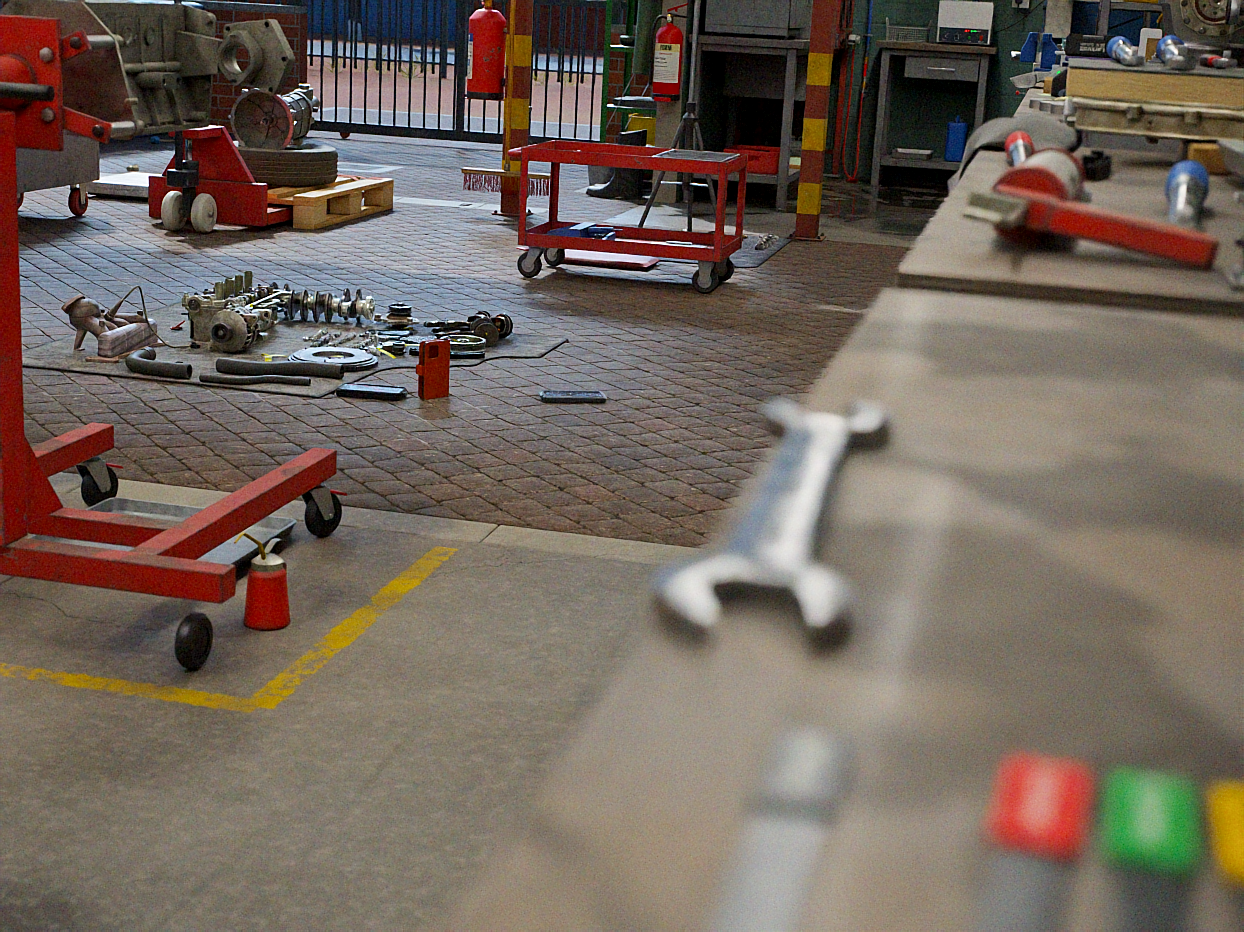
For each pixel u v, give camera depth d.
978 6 11.110
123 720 2.629
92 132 2.771
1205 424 0.718
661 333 5.970
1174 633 0.466
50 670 2.802
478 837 2.326
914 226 9.408
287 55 3.139
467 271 7.054
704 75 10.289
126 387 4.753
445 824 2.357
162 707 2.684
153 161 10.574
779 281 7.241
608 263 7.346
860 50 11.707
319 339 5.452
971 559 0.521
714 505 3.937
